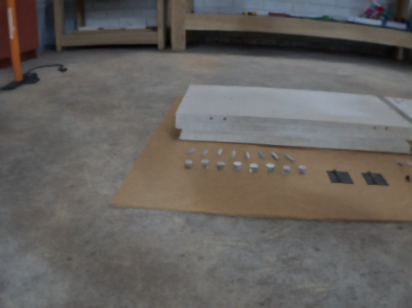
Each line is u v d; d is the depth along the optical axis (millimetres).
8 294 382
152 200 583
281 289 411
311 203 579
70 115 1009
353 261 453
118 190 610
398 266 437
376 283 411
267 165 679
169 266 448
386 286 404
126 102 1128
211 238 504
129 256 463
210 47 2402
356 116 841
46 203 575
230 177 660
